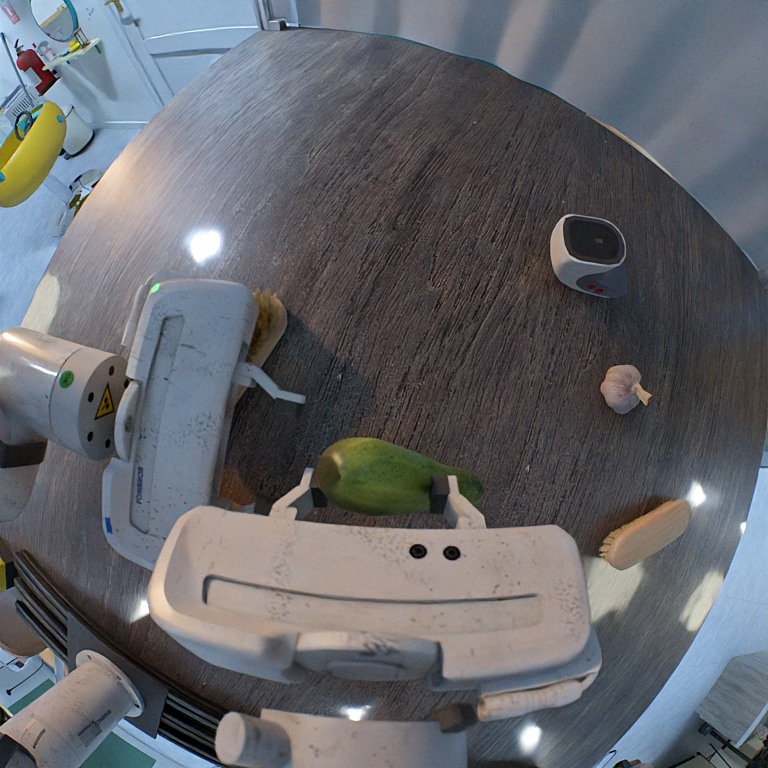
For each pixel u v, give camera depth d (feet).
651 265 1.214
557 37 0.943
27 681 2.252
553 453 1.098
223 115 1.241
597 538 1.064
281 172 1.196
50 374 0.480
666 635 0.999
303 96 1.262
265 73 1.291
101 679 0.701
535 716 0.948
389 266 1.155
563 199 1.228
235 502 1.047
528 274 1.172
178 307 0.600
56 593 0.899
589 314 1.165
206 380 0.608
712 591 1.027
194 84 1.283
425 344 1.127
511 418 1.108
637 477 1.096
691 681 3.451
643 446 1.111
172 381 0.594
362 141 1.226
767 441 1.544
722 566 1.046
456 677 0.289
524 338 1.142
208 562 0.408
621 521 1.073
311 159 1.207
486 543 0.459
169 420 0.590
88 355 0.547
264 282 1.136
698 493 1.094
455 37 1.227
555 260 1.031
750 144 0.673
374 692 0.967
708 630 3.656
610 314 1.170
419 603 0.386
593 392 1.129
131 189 1.180
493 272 1.167
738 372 1.179
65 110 3.323
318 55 1.319
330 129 1.232
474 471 1.084
